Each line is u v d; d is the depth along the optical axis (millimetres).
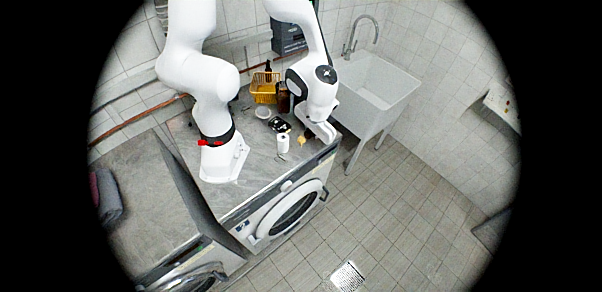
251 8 812
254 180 683
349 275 1335
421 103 1717
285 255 1394
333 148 867
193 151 737
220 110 540
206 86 433
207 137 608
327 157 897
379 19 1505
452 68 1361
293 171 734
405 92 1501
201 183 660
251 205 672
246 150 752
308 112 648
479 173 1565
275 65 1133
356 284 1301
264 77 1059
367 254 1431
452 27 1206
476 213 1670
